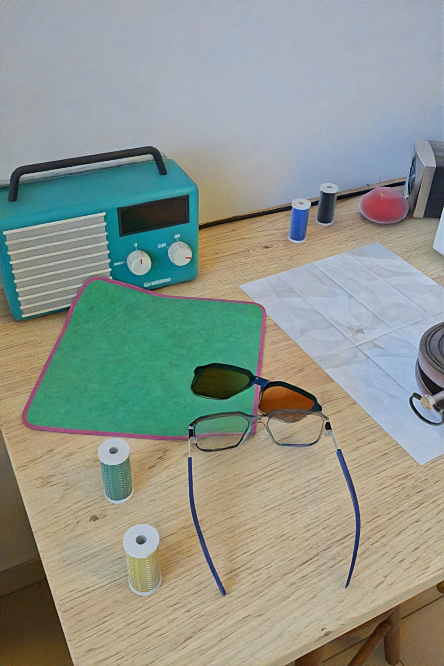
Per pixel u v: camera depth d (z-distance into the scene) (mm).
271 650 462
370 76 934
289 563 516
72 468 585
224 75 827
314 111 925
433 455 607
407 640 1214
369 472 590
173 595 492
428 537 537
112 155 709
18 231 668
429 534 540
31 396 652
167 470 586
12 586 1259
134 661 453
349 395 668
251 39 814
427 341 659
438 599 1280
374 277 841
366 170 1042
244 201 964
